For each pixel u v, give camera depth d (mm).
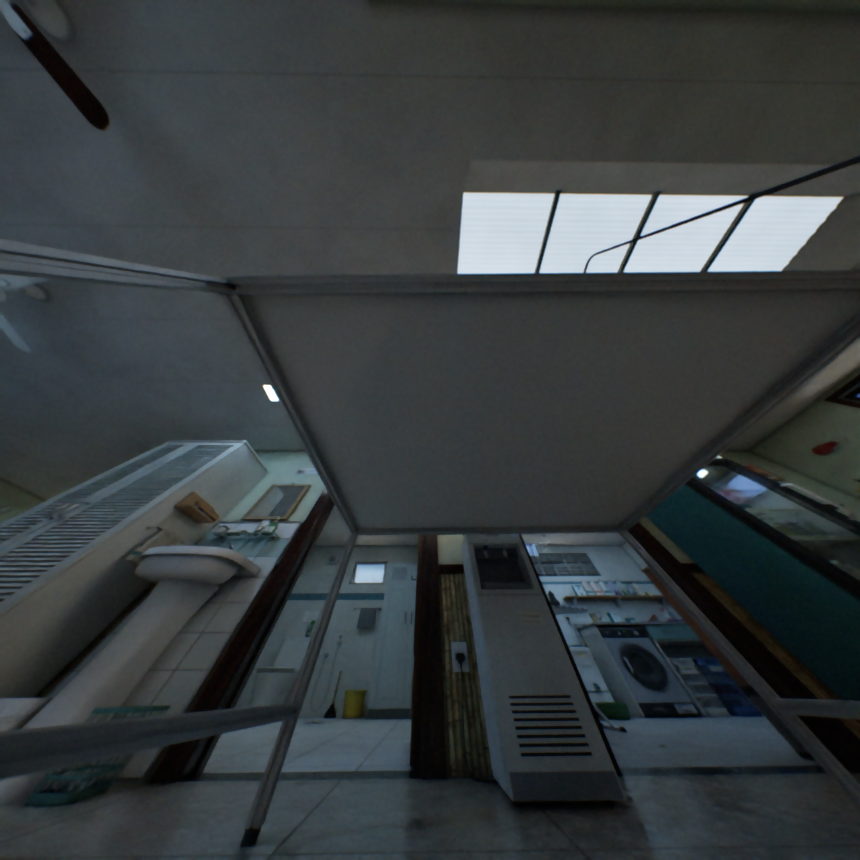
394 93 1126
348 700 2648
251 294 458
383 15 995
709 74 1096
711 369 601
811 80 1108
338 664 3085
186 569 1158
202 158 1260
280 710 569
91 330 1855
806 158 1273
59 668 1050
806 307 503
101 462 2924
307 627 3447
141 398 2289
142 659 996
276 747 584
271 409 2388
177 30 1015
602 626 3162
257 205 1383
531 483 931
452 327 527
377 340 545
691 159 1272
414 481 917
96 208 1387
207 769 947
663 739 1412
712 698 2527
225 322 1821
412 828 534
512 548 1352
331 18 999
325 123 1184
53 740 230
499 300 491
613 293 483
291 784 789
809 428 2395
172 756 858
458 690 1021
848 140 1231
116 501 1442
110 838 507
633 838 491
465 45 1043
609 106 1155
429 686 1024
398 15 995
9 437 2628
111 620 1222
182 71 1082
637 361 585
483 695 933
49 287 1657
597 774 658
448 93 1127
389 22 1006
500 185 1516
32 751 222
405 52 1053
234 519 1863
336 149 1241
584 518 1126
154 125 1185
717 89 1124
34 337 1889
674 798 666
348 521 1076
